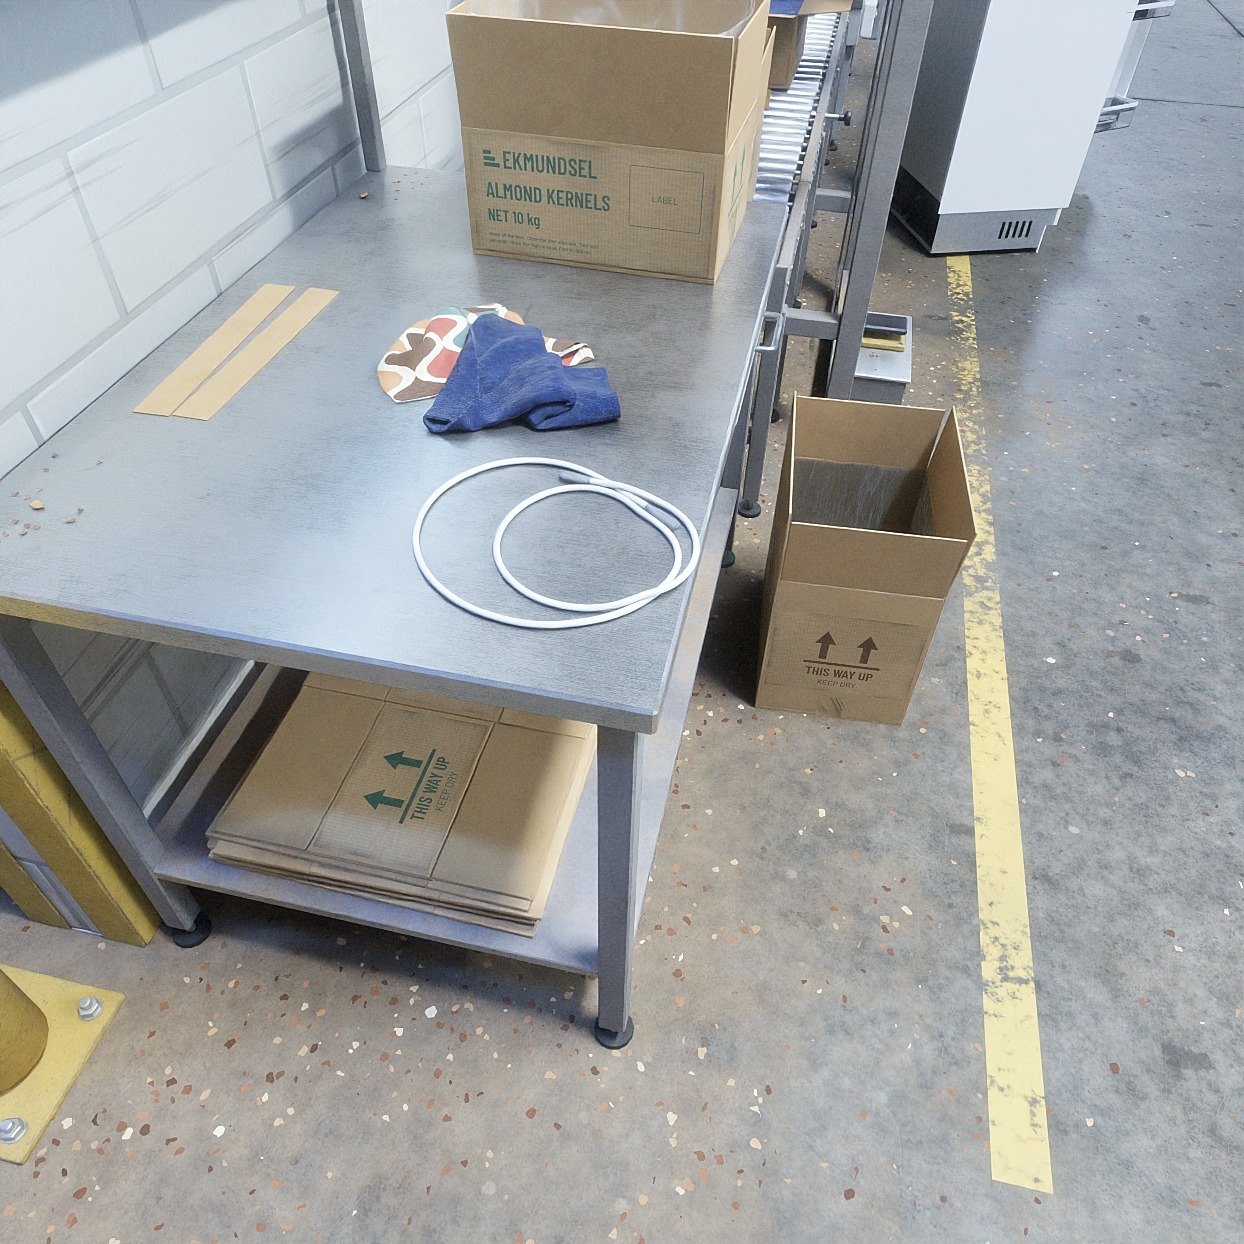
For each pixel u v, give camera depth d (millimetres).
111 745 1337
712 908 1562
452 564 955
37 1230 1220
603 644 878
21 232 1043
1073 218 3705
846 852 1643
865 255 2174
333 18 1583
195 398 1167
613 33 1213
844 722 1852
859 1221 1244
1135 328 3055
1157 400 2738
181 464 1070
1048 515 2339
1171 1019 1443
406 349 1245
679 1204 1254
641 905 1324
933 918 1556
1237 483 2450
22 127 1021
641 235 1397
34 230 1060
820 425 1839
